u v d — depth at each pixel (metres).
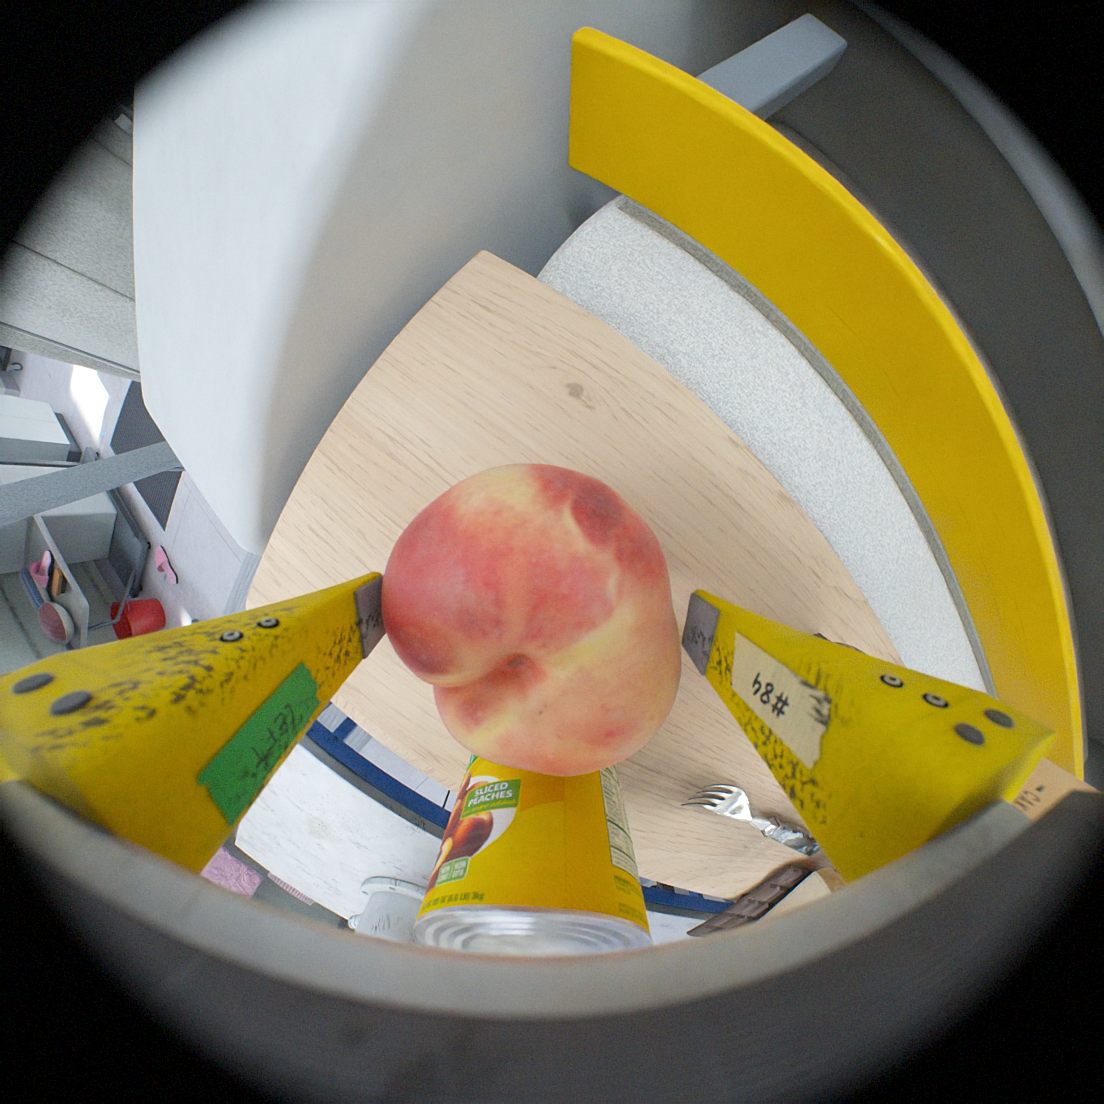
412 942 0.193
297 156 0.050
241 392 0.100
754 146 0.059
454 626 0.070
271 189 0.056
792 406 0.150
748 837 0.175
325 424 0.157
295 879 0.261
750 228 0.091
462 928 0.061
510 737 0.080
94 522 0.925
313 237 0.072
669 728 0.159
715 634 0.086
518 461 0.143
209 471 0.133
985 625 0.132
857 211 0.057
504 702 0.082
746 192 0.077
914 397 0.094
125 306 0.167
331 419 0.159
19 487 0.196
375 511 0.146
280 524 0.146
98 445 1.060
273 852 0.254
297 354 0.106
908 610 0.169
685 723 0.159
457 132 0.072
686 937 0.270
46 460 0.867
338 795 0.231
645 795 0.166
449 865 0.077
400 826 0.234
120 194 0.118
